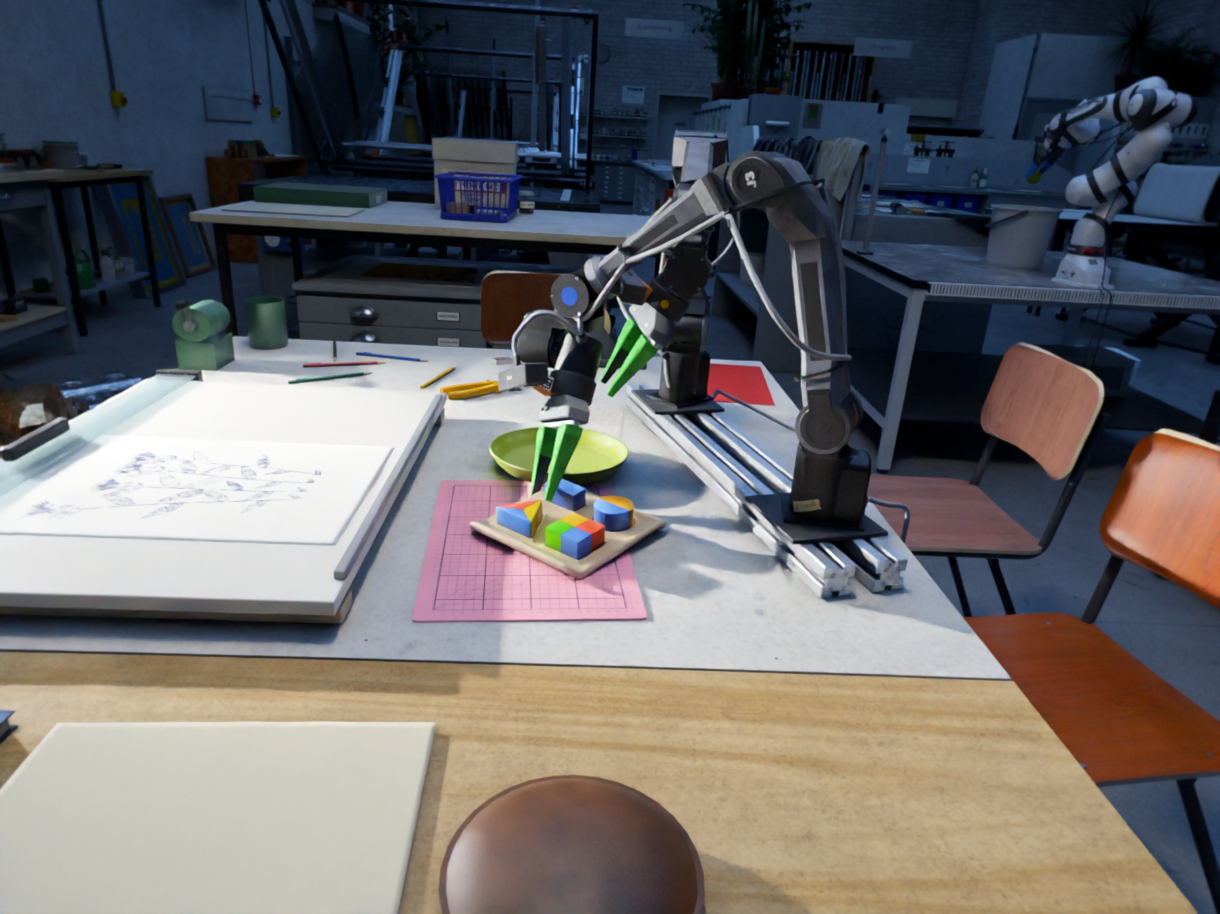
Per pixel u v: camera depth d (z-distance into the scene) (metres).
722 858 0.573
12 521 0.887
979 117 15.231
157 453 1.083
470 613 0.839
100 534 0.870
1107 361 3.660
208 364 1.585
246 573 0.813
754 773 0.651
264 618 0.800
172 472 1.026
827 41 15.639
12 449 1.007
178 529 0.890
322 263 4.653
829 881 0.560
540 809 0.553
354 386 1.549
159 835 0.560
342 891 0.527
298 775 0.617
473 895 0.497
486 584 0.894
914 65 15.833
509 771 0.638
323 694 0.712
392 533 0.999
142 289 5.584
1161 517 1.330
